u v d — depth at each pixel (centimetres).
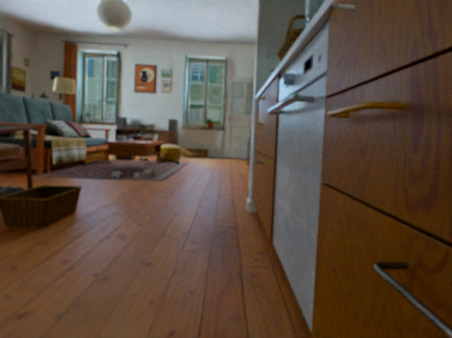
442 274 26.6
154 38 725.1
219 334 79.7
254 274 116.2
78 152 419.2
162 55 734.1
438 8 28.5
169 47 734.1
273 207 123.3
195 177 377.3
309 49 76.6
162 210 207.1
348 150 48.4
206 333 79.9
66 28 677.0
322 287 57.9
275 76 127.0
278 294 101.9
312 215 69.2
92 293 96.9
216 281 109.1
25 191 176.8
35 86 720.4
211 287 104.6
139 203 224.5
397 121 34.7
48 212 160.1
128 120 737.0
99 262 120.1
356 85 47.0
